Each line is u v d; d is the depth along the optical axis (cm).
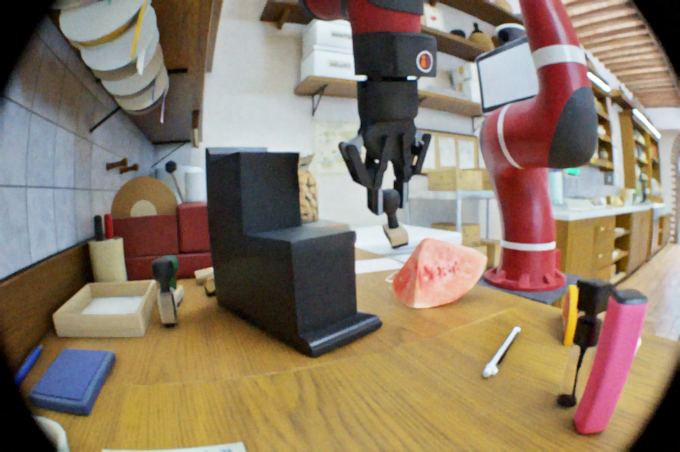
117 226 54.4
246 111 161.6
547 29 39.6
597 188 323.8
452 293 44.8
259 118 164.8
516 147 53.8
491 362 25.8
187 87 70.1
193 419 19.6
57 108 33.6
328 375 27.7
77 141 44.6
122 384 22.2
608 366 13.5
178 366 27.4
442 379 25.8
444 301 44.4
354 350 32.7
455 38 183.5
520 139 52.0
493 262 187.7
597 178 323.0
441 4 206.9
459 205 153.9
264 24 159.3
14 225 23.1
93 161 55.0
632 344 12.7
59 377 18.0
